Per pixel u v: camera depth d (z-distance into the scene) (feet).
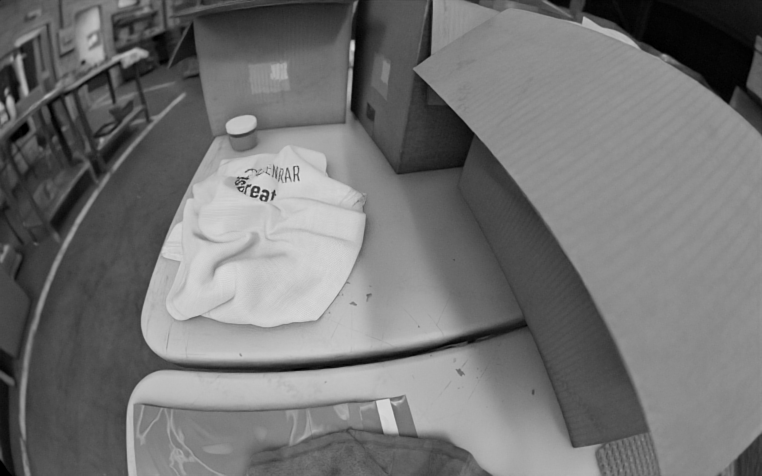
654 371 0.188
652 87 0.321
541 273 0.851
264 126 1.685
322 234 1.042
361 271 1.015
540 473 0.522
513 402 0.707
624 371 0.471
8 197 1.581
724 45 2.036
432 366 0.787
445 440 0.620
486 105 0.596
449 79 0.755
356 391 0.706
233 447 0.495
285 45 1.336
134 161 5.140
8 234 2.286
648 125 0.311
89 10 7.808
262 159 1.310
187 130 6.362
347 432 0.566
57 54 4.289
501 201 1.078
